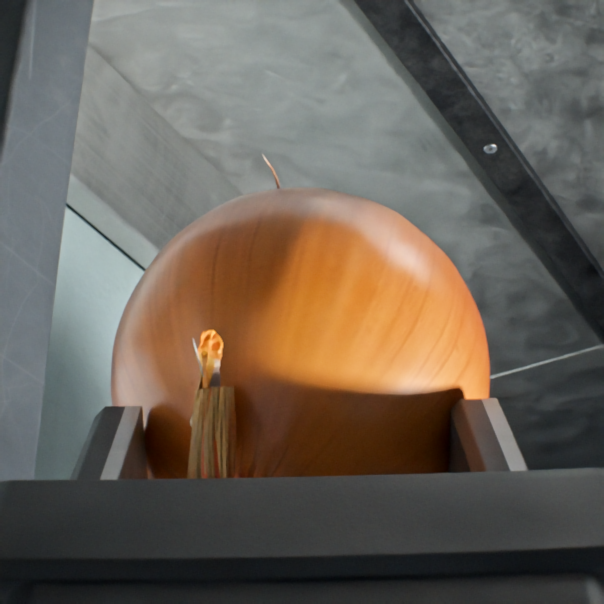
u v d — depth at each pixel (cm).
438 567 17.5
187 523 18.5
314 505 18.9
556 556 17.6
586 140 77.0
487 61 71.6
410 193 81.3
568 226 82.7
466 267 87.8
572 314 92.4
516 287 89.7
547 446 109.0
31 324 47.3
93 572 17.5
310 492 19.2
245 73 72.5
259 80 73.0
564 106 74.5
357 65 72.0
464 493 19.1
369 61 71.7
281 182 80.5
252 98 74.2
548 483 19.3
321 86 73.4
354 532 18.2
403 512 18.6
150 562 17.6
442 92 72.5
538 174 79.6
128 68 72.2
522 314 92.4
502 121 75.7
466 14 68.7
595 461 111.4
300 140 77.2
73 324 66.1
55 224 50.3
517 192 79.8
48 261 49.3
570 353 97.0
